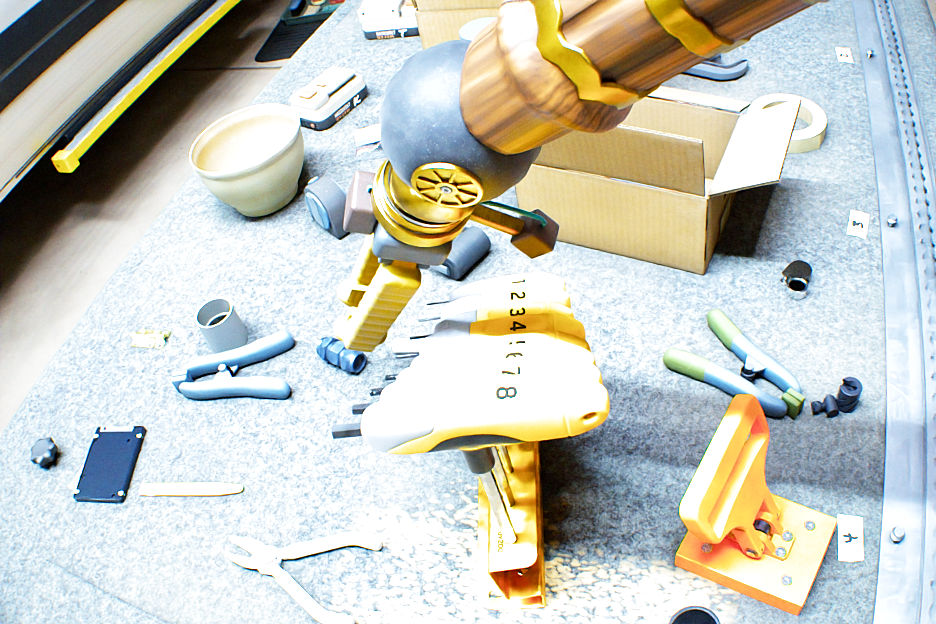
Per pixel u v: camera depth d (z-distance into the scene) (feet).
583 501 2.345
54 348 7.223
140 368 3.055
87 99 7.485
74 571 2.444
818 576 2.023
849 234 2.870
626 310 2.820
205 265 3.414
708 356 2.618
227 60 10.708
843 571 2.014
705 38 0.997
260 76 10.125
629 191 2.743
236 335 2.976
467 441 1.567
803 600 1.916
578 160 2.738
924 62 3.598
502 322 2.013
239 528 2.478
